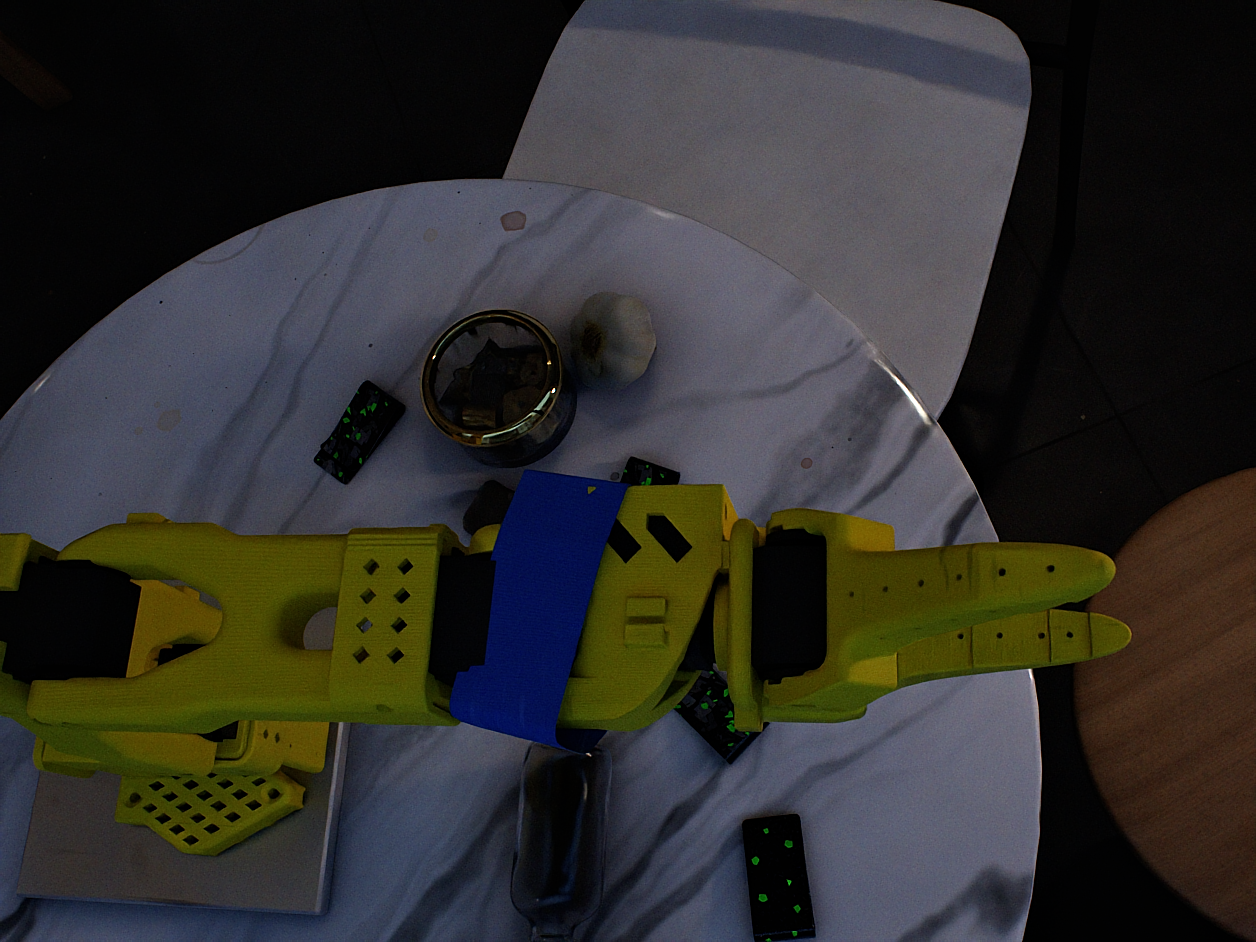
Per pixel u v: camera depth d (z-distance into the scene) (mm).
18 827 650
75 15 1860
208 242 1676
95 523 699
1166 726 820
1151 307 1384
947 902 549
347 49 1733
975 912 545
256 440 695
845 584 307
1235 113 1436
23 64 1732
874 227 977
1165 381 1355
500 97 1654
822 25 1048
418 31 1718
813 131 1017
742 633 321
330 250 725
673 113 1049
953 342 930
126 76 1800
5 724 670
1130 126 1458
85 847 626
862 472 618
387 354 695
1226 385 1340
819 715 343
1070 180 1233
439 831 604
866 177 993
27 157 1790
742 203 1010
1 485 720
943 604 285
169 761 473
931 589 288
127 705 375
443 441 671
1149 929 1191
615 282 680
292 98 1725
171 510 692
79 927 626
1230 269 1379
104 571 394
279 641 374
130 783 613
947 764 567
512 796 602
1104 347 1380
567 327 678
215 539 387
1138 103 1465
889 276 960
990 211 957
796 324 651
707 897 570
